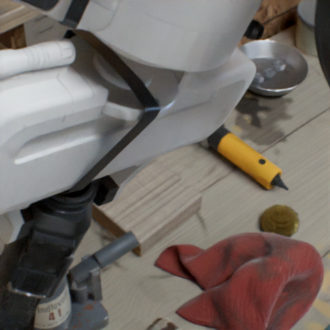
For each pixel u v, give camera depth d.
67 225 0.409
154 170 1.213
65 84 0.325
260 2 0.324
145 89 0.358
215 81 0.388
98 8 0.302
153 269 1.131
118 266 1.129
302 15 1.457
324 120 1.380
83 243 1.153
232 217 1.210
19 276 0.439
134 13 0.301
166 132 0.417
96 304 1.056
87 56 0.363
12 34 1.066
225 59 0.339
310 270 1.067
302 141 1.339
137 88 0.354
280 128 1.357
